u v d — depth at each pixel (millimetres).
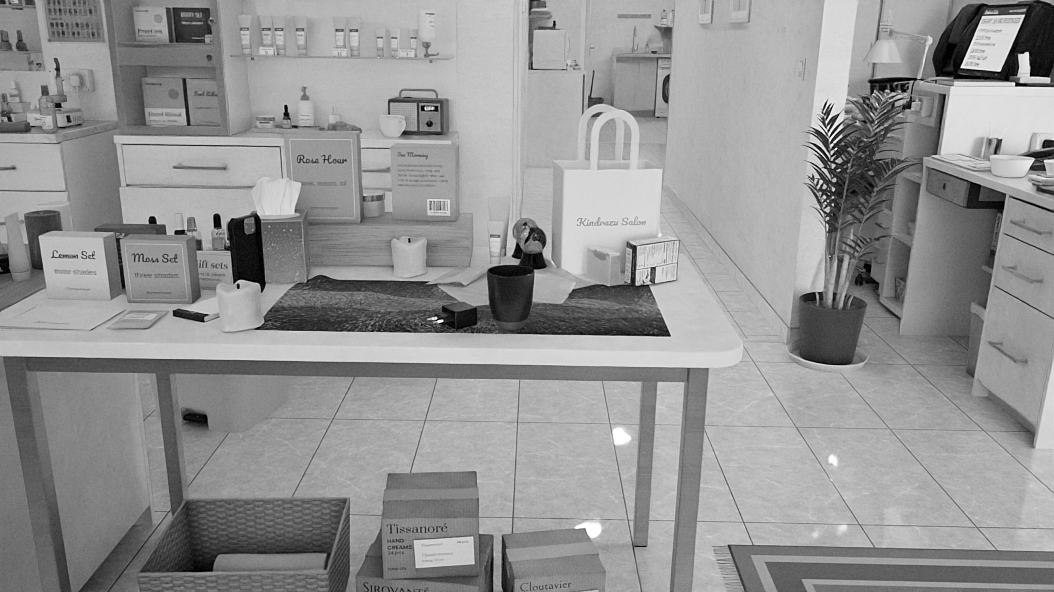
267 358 1448
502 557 2038
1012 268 2935
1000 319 3026
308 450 2731
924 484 2575
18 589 1716
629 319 1587
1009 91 3559
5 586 1673
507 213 1996
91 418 1986
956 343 3747
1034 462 2717
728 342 1480
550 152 8299
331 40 3354
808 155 3467
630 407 3070
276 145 3169
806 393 3209
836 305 3479
